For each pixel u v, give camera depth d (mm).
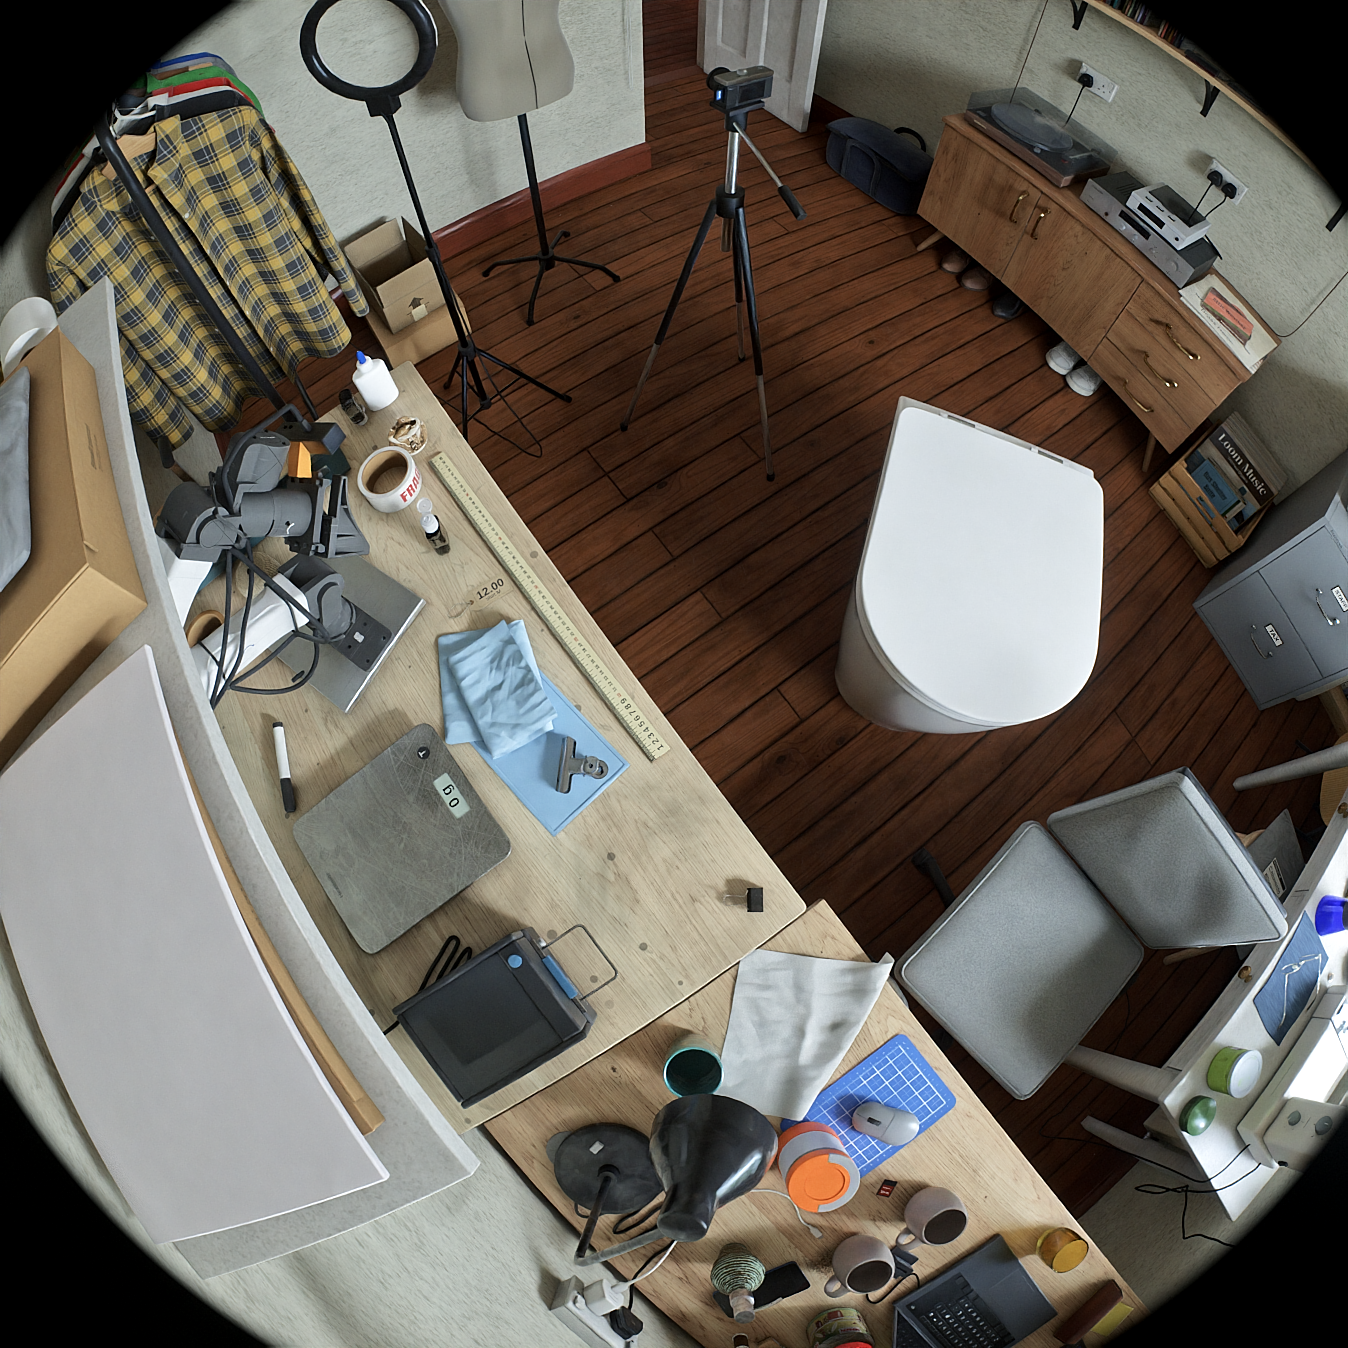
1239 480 1879
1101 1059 1193
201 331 1097
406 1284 470
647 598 1932
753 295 1484
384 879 868
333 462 1063
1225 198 1351
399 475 1068
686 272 1482
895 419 1436
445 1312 473
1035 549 1303
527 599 1009
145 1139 278
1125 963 1226
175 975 316
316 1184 284
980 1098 1545
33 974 302
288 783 909
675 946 877
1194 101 1202
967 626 1252
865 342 2217
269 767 929
